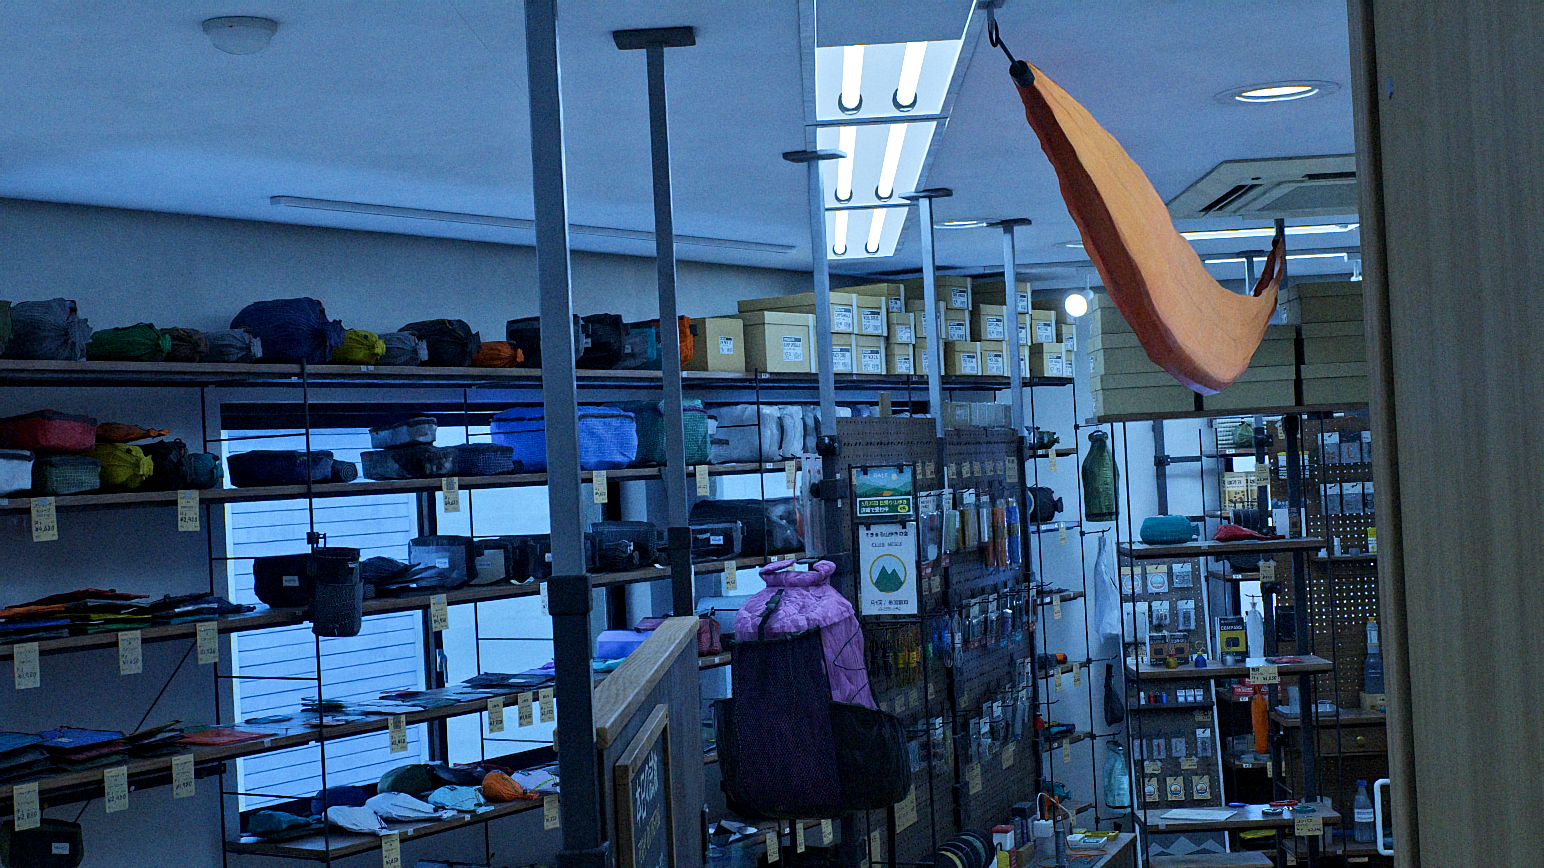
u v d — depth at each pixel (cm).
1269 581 710.8
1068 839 547.3
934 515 476.7
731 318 616.2
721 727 427.4
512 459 538.6
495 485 514.8
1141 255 380.9
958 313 712.1
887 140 478.2
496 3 284.9
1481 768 66.2
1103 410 564.3
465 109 364.7
